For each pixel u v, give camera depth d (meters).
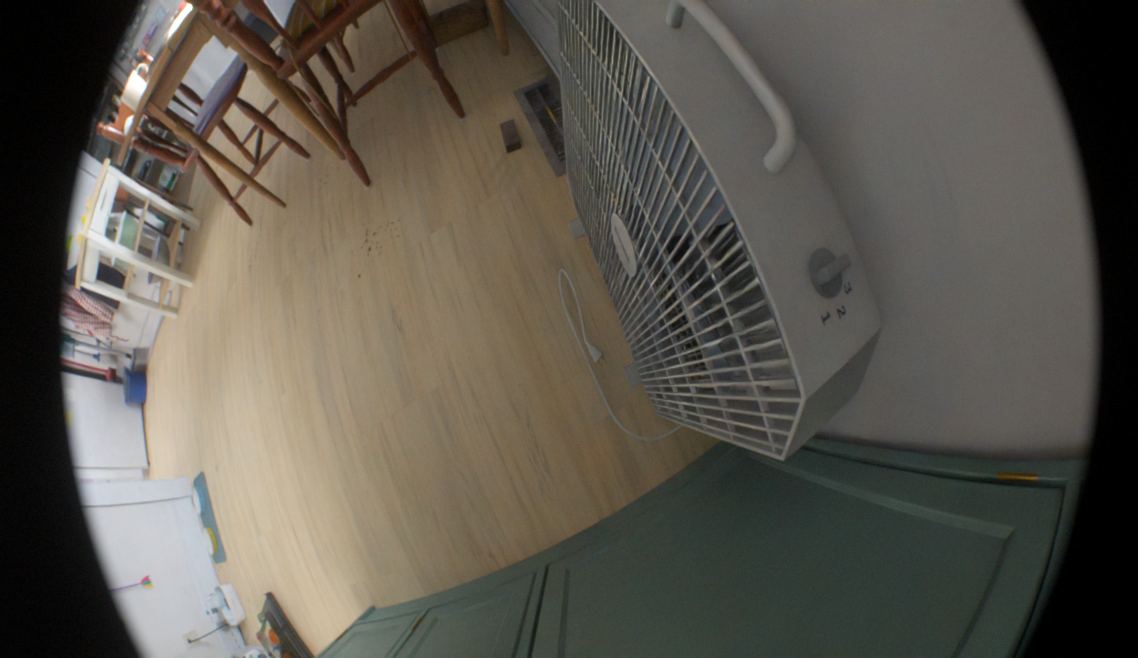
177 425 0.636
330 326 0.711
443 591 0.603
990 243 0.081
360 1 0.355
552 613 0.368
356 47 0.904
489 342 0.703
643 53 0.197
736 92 0.192
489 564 0.626
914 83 0.102
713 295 0.400
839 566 0.178
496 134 0.788
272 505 0.622
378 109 0.824
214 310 0.727
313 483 0.643
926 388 0.183
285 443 0.657
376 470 0.656
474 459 0.664
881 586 0.124
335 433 0.667
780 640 0.159
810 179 0.181
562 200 0.754
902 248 0.181
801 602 0.178
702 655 0.195
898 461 0.206
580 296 0.717
